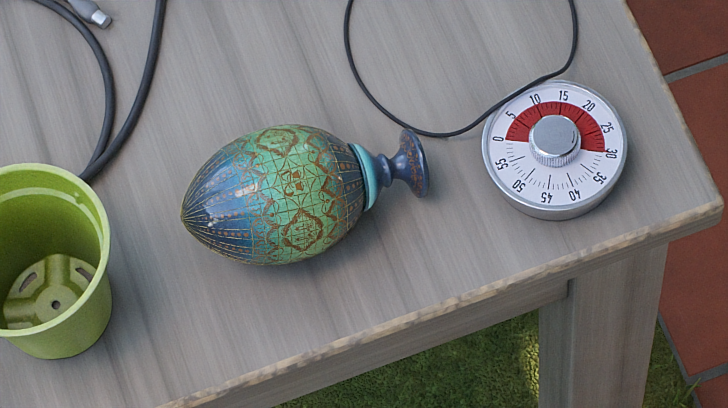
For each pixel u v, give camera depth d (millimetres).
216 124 1054
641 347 1239
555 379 1320
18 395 1012
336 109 1049
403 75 1051
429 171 1029
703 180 1010
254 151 965
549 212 992
